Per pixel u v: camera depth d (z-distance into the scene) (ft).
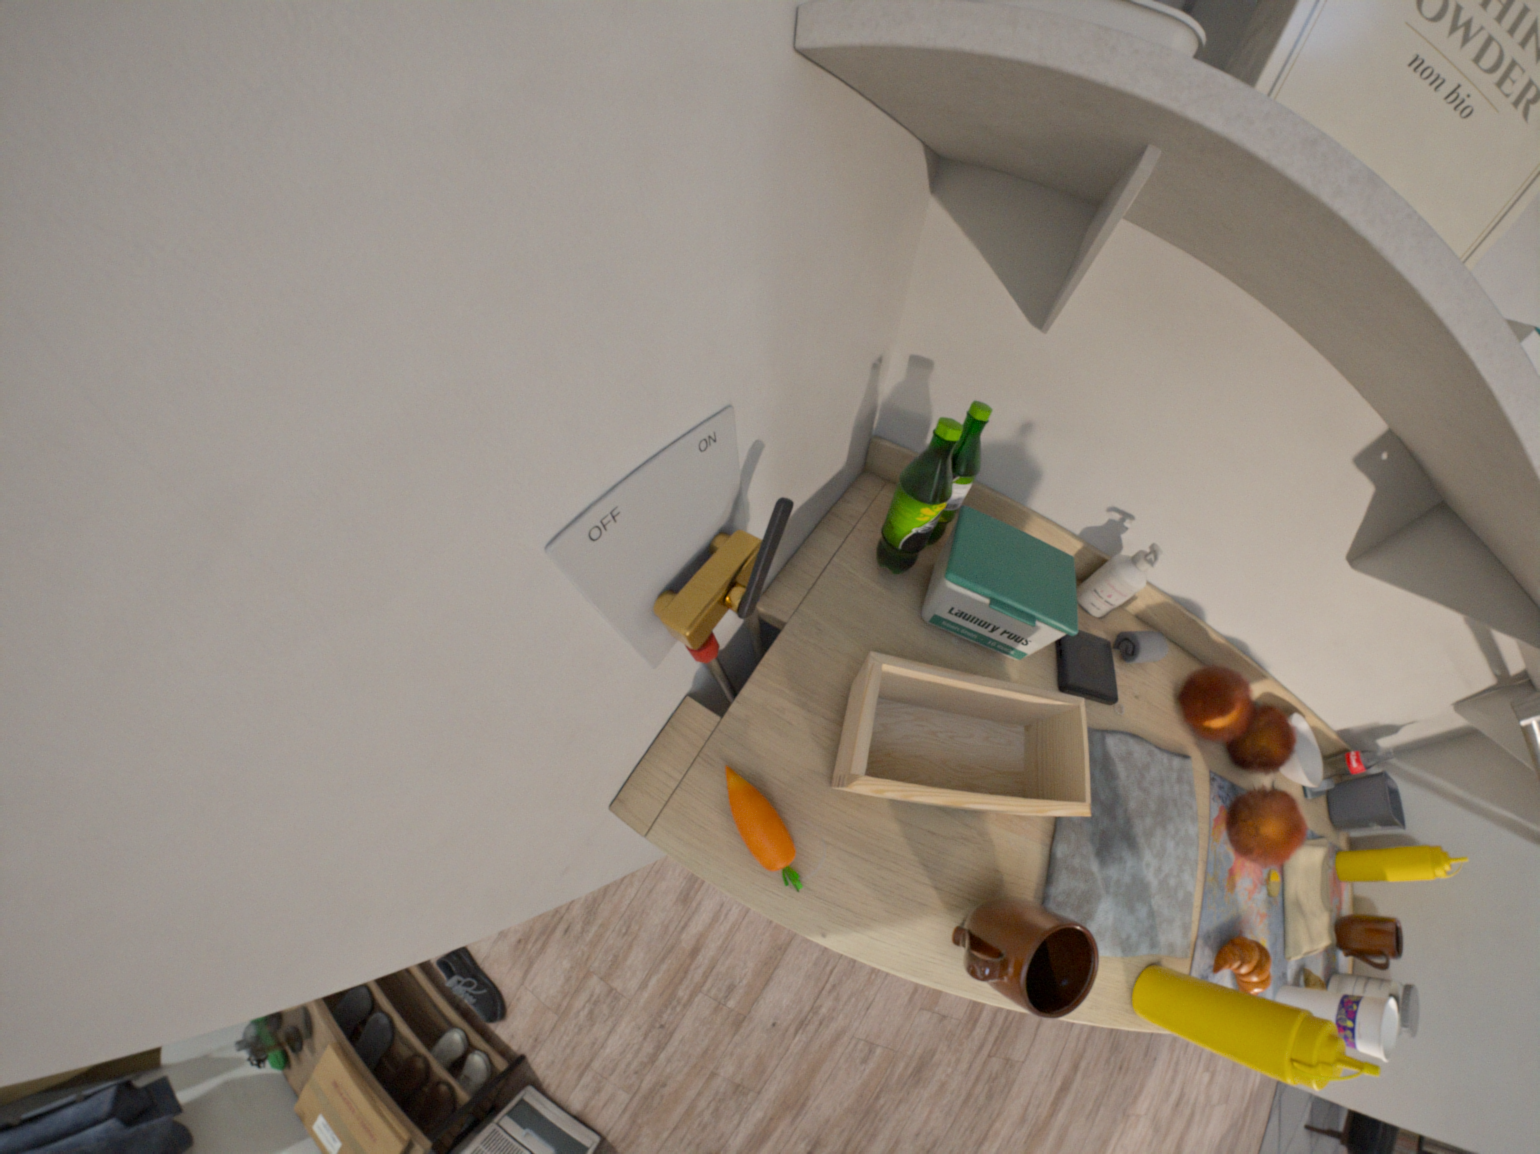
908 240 0.869
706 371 0.552
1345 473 0.597
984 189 0.700
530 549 0.409
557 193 0.178
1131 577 1.338
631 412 0.460
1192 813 1.098
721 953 2.637
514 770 0.516
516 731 0.498
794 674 1.281
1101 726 1.313
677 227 0.317
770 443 0.908
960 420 1.490
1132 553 1.493
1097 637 1.488
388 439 0.180
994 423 1.416
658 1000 2.244
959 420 1.493
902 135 0.484
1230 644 1.415
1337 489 0.650
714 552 0.867
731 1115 1.643
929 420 1.569
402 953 0.265
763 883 0.907
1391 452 0.425
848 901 0.907
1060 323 0.951
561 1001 1.984
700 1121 1.550
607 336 0.347
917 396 1.497
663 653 0.893
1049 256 0.787
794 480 1.185
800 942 2.808
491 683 0.418
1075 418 1.199
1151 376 0.901
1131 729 1.319
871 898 0.918
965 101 0.275
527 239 0.189
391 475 0.197
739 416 0.720
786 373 0.783
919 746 1.169
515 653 0.449
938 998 2.558
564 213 0.199
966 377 1.313
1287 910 0.780
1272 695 1.389
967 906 0.920
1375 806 0.789
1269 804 0.893
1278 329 0.510
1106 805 1.118
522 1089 1.275
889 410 1.628
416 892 0.309
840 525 1.693
